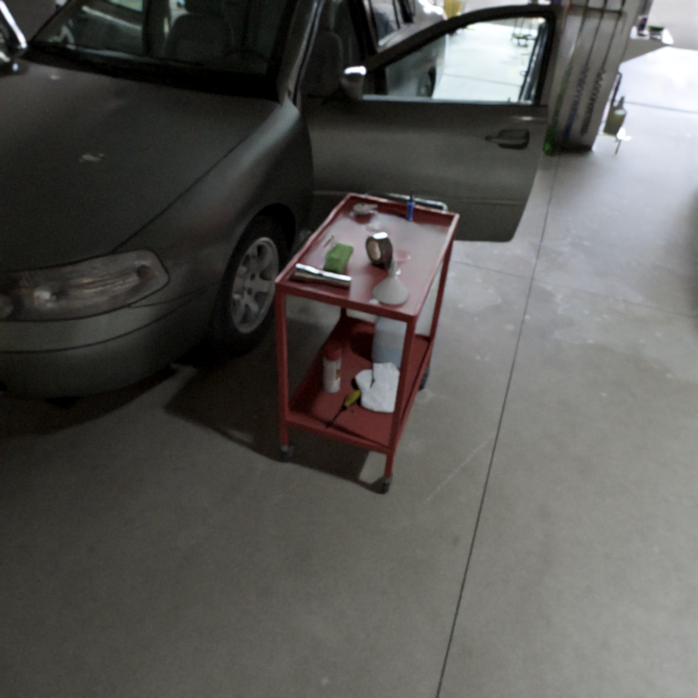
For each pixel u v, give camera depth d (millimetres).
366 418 1973
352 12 3207
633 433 2311
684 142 5315
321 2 2792
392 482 2056
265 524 1893
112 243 1767
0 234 1754
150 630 1604
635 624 1690
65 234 1768
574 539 1909
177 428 2203
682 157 4980
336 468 2092
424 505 1985
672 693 1543
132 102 2333
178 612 1649
